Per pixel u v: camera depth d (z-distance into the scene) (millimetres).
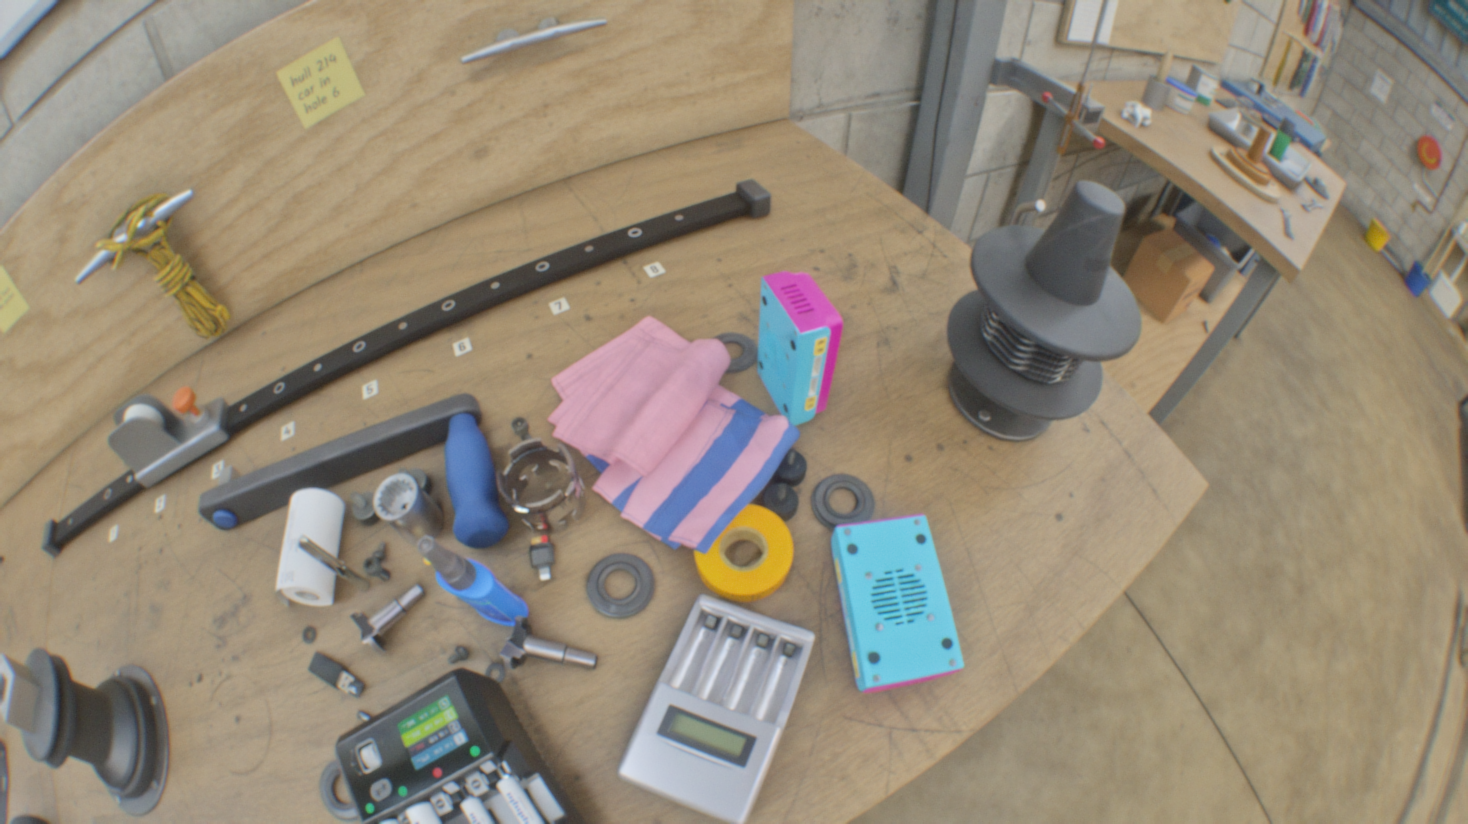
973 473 384
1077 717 977
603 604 330
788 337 354
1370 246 2514
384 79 442
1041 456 390
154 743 225
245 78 347
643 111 631
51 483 376
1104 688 1007
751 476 363
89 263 309
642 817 255
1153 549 333
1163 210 1822
